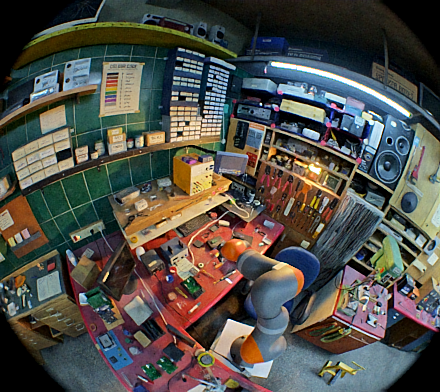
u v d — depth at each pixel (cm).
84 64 32.8
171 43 67.7
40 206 54.3
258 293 44.0
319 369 72.3
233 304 155.5
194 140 130.4
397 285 80.8
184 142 123.3
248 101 150.2
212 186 141.8
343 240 123.2
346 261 124.4
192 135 130.1
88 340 65.9
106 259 95.7
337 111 106.2
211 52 88.8
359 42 50.2
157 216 102.6
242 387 36.6
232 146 180.5
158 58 77.7
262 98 167.1
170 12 52.2
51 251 67.6
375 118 89.6
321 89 117.3
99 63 49.0
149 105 97.1
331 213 126.6
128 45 54.6
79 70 33.6
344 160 130.1
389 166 78.4
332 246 128.4
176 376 40.9
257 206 170.4
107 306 58.0
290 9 51.3
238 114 162.6
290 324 133.6
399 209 75.0
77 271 68.0
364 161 93.3
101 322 54.1
